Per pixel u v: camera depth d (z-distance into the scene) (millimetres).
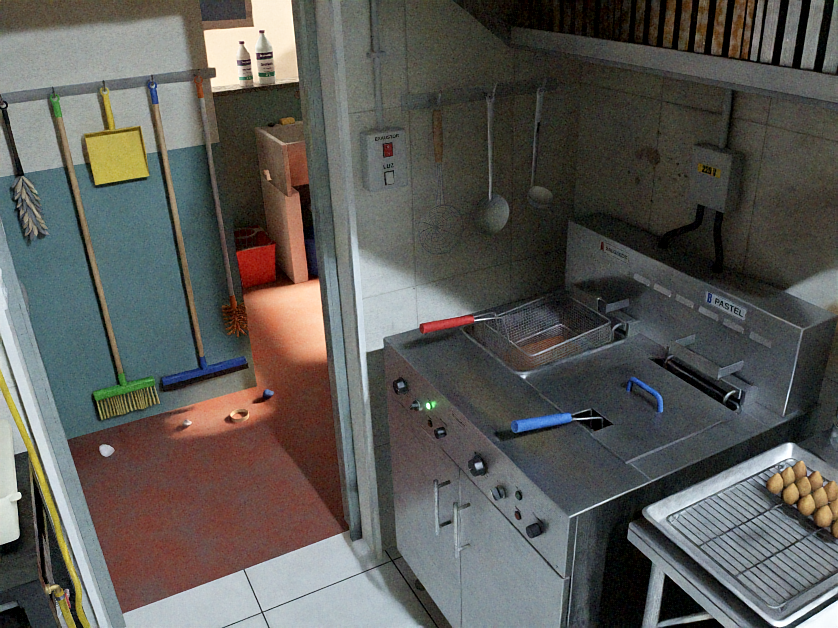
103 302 2927
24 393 1717
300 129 4578
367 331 2143
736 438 1543
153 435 3161
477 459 1624
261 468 2941
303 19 1805
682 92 1825
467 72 1970
